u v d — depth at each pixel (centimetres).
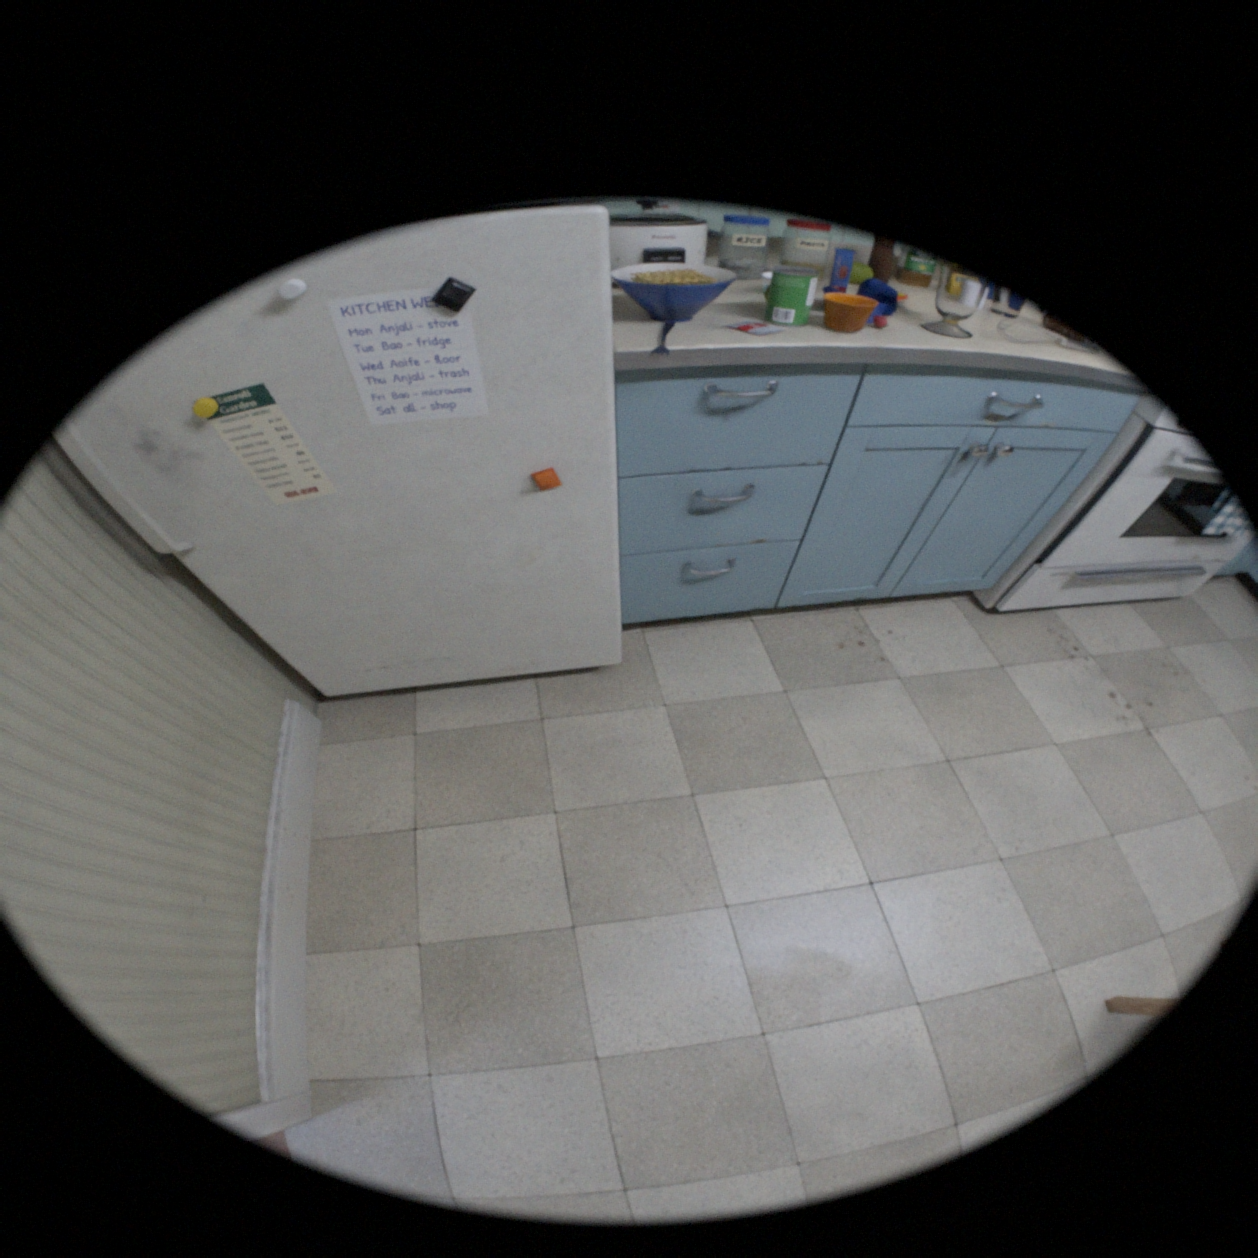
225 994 82.7
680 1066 96.1
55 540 65.8
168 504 74.2
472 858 120.3
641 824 124.3
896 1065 94.6
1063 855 117.5
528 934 110.9
